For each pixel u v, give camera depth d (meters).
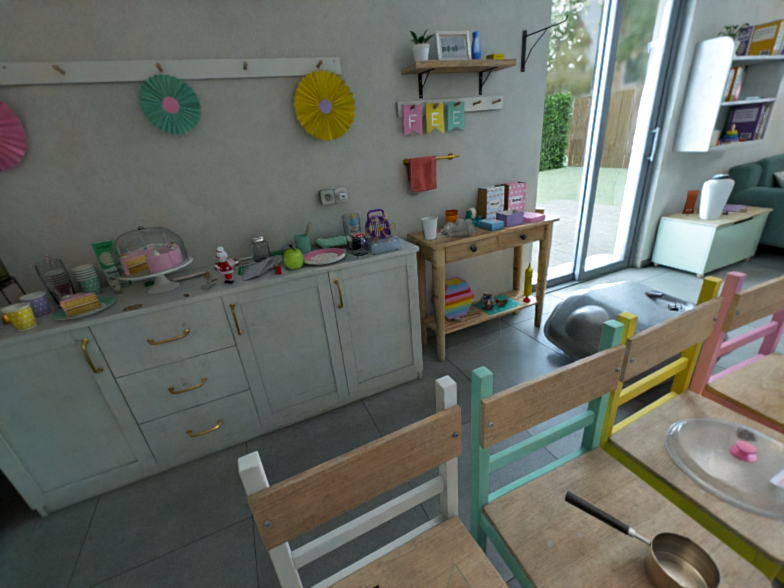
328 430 1.730
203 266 1.711
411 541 0.792
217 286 1.436
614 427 1.051
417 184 1.951
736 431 0.941
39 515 1.448
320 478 0.600
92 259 1.523
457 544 0.777
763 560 0.724
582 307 2.040
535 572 0.715
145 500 1.466
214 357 1.478
